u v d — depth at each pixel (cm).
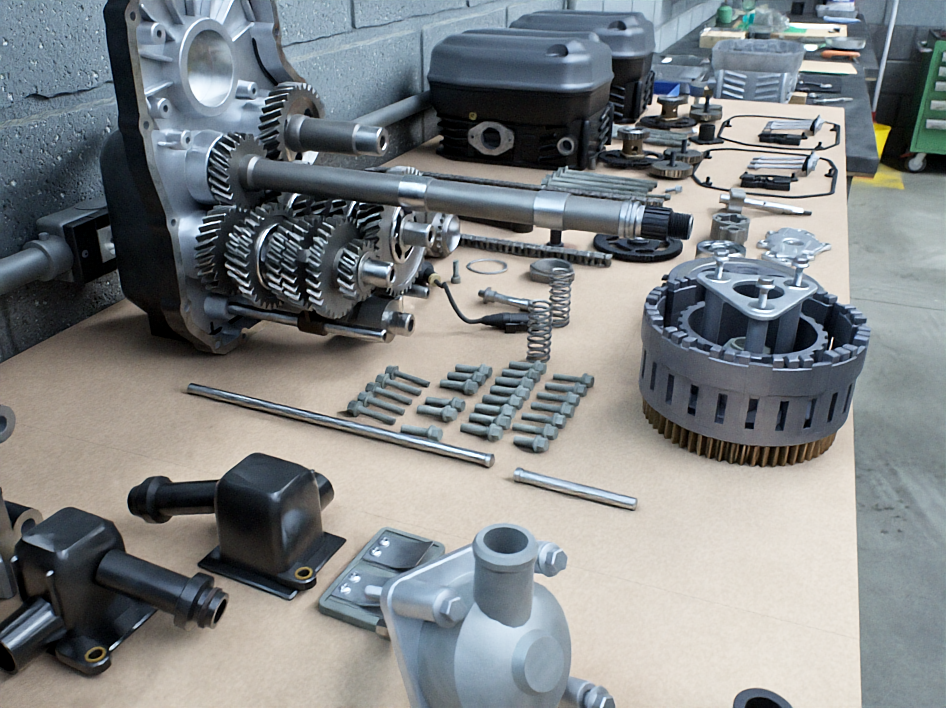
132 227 62.0
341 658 39.3
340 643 40.1
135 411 59.0
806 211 99.8
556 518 48.7
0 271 61.7
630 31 139.0
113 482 51.6
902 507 214.8
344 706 36.9
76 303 72.8
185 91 57.7
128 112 53.7
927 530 206.6
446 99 118.8
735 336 60.9
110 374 63.9
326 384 62.7
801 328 57.6
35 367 64.8
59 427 57.1
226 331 68.2
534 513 49.1
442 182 56.6
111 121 73.0
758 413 51.2
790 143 132.0
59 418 58.2
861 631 176.9
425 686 32.5
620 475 52.5
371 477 52.2
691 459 54.2
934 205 448.7
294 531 43.1
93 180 72.2
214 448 54.9
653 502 50.1
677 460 54.1
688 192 108.5
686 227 51.4
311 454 54.4
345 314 61.5
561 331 71.1
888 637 175.4
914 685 164.3
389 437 55.3
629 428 57.5
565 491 50.5
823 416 52.0
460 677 31.1
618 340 69.6
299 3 96.2
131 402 60.1
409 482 51.7
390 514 48.9
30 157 65.9
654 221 51.7
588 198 53.6
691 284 60.8
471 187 55.8
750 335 52.9
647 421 58.3
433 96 120.3
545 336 66.0
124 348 67.8
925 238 400.9
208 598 38.5
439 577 34.1
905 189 475.8
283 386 62.4
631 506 49.1
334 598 42.2
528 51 112.1
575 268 84.2
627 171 117.6
